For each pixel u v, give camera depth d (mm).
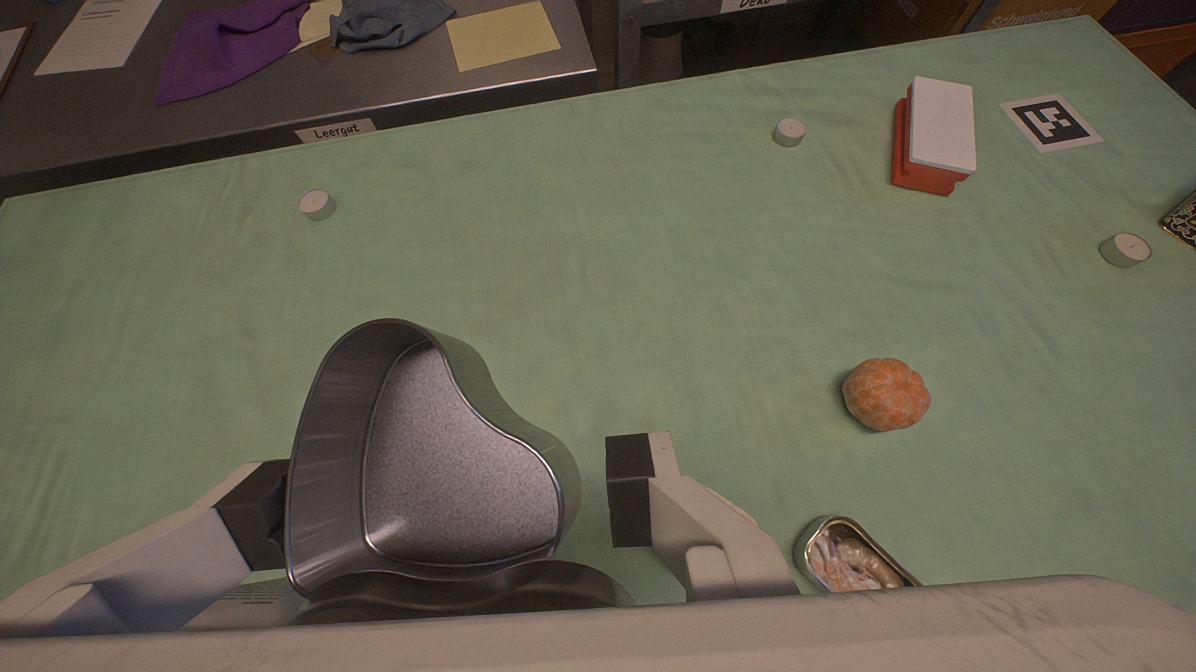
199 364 445
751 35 1147
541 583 72
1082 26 630
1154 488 369
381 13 662
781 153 541
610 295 464
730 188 520
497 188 531
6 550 375
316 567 89
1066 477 375
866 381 366
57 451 411
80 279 494
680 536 72
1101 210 492
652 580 353
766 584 54
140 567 71
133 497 391
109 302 479
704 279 469
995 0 714
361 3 691
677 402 414
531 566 76
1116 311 439
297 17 653
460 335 450
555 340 444
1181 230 467
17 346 460
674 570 78
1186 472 374
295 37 651
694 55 1152
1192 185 503
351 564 97
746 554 59
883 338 434
